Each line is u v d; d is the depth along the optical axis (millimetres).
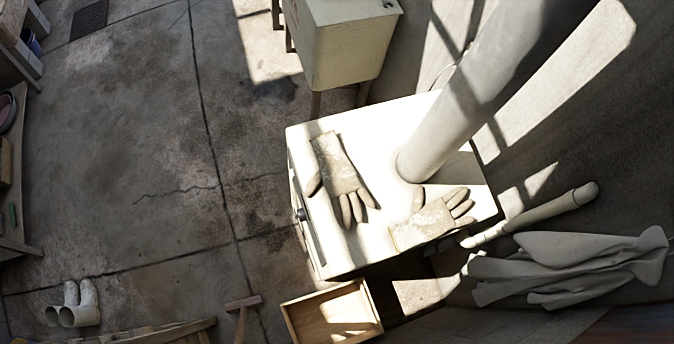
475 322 1189
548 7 338
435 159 792
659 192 493
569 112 714
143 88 2025
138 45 2134
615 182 615
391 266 1818
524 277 876
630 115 537
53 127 1868
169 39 2167
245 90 2081
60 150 1824
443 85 1254
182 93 2037
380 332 1523
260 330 1639
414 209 931
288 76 2140
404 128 1025
